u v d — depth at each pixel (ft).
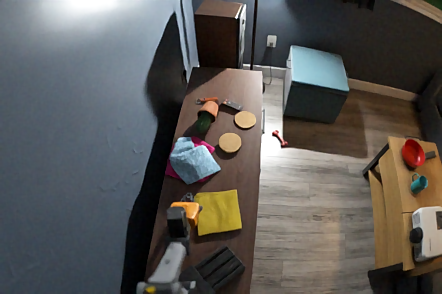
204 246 2.964
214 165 3.520
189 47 5.880
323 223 4.981
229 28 4.102
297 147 6.012
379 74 6.347
